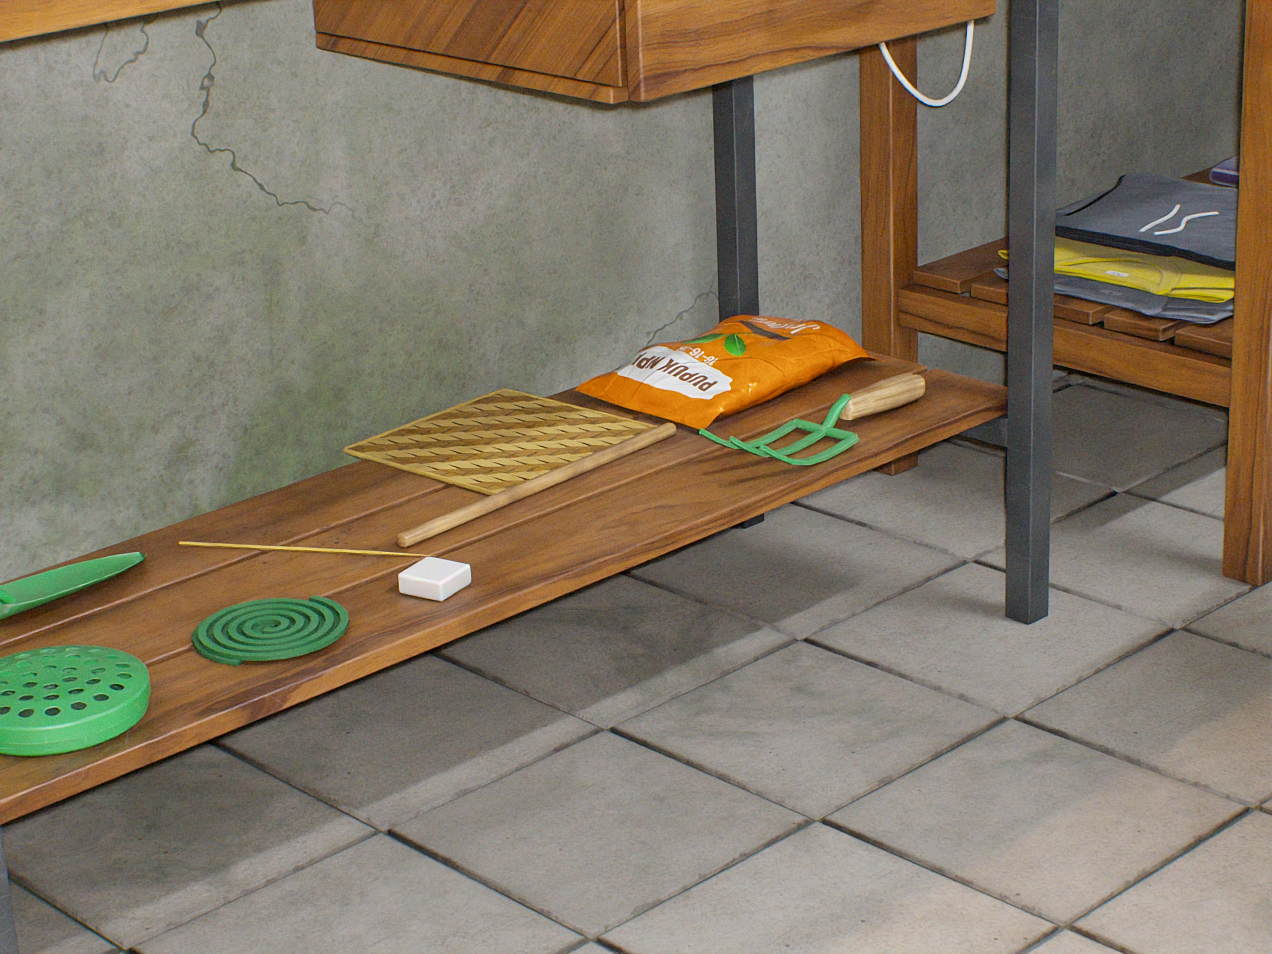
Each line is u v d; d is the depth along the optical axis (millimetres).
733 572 2592
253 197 2223
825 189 2735
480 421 2379
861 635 2437
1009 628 2439
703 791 2159
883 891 1994
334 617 1971
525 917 1978
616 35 1901
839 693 2323
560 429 2348
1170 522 2668
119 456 2189
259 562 2089
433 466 2272
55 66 2059
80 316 2129
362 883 2037
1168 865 2014
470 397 2452
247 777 2215
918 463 2856
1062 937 1921
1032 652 2387
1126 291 2641
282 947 1951
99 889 2043
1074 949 1904
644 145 2535
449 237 2388
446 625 1965
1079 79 3000
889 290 2747
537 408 2408
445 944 1946
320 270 2292
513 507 2180
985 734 2236
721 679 2360
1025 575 2429
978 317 2681
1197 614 2454
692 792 2158
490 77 2017
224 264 2218
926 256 2879
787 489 2206
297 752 2255
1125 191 2808
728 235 2592
